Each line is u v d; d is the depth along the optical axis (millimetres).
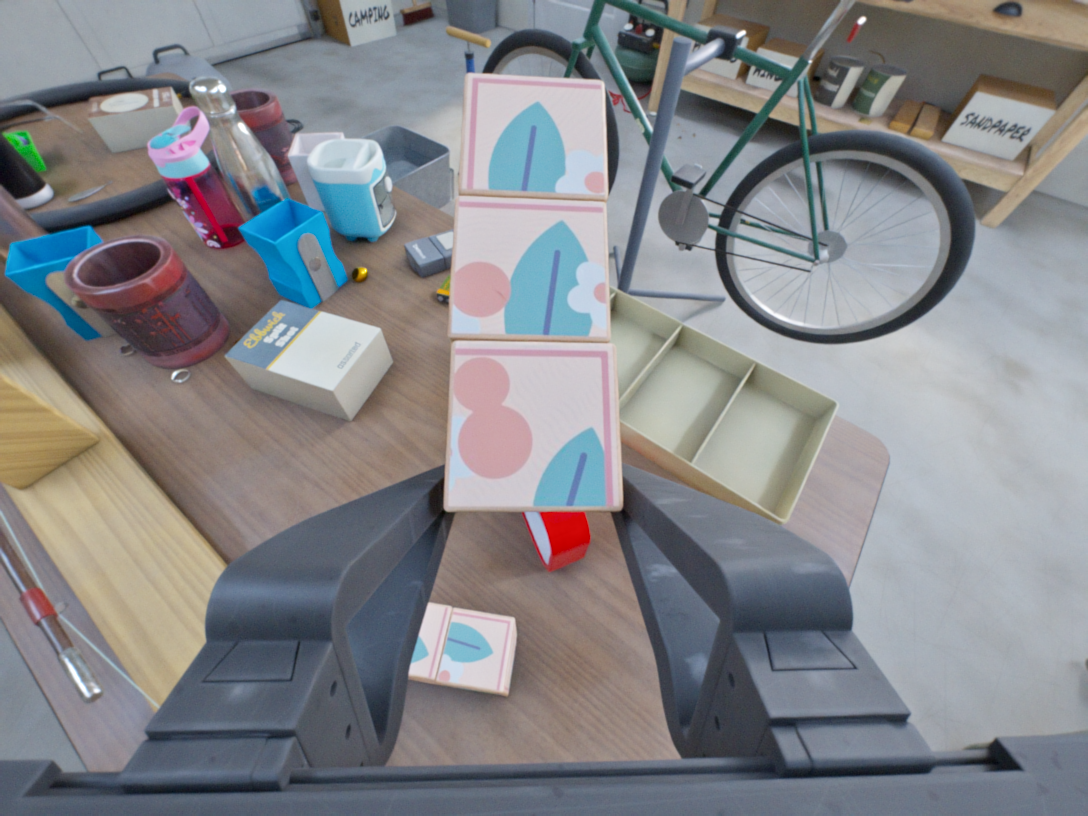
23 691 972
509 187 129
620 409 484
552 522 375
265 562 71
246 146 565
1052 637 1117
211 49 2969
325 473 509
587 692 396
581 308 122
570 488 109
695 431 476
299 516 479
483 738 374
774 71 1089
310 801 50
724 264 1496
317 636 66
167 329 542
